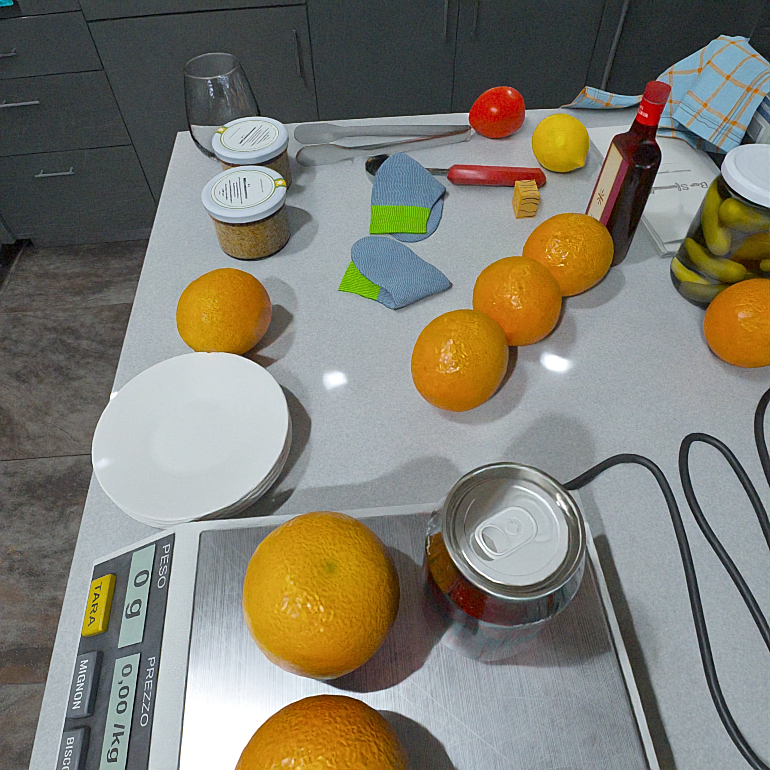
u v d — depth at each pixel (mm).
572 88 1752
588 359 512
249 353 523
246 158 601
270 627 230
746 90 619
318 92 1702
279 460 423
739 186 447
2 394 1740
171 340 534
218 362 475
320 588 232
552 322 476
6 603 1360
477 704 266
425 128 722
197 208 654
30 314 1942
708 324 481
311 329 539
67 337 1875
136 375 511
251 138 621
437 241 610
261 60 1611
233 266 593
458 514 221
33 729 1197
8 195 1881
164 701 280
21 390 1748
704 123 661
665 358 511
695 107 667
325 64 1637
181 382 469
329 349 524
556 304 473
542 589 204
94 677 312
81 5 1448
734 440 459
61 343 1860
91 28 1498
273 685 272
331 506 432
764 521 410
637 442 460
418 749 255
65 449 1619
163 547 334
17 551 1439
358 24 1555
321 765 194
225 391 466
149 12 1480
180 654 293
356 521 263
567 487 429
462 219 632
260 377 464
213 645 284
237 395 462
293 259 598
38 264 2096
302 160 687
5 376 1782
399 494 437
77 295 1992
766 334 446
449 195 658
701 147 707
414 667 276
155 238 624
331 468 452
